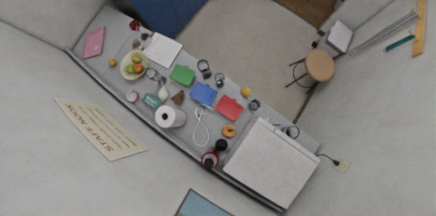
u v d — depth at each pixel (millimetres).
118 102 1119
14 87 339
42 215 174
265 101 2076
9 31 553
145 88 1207
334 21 1726
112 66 1208
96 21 1271
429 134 383
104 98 972
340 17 1607
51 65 724
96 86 1061
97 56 1242
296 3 2160
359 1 1245
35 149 269
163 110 908
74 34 1195
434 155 331
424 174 340
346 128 974
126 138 707
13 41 523
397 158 491
